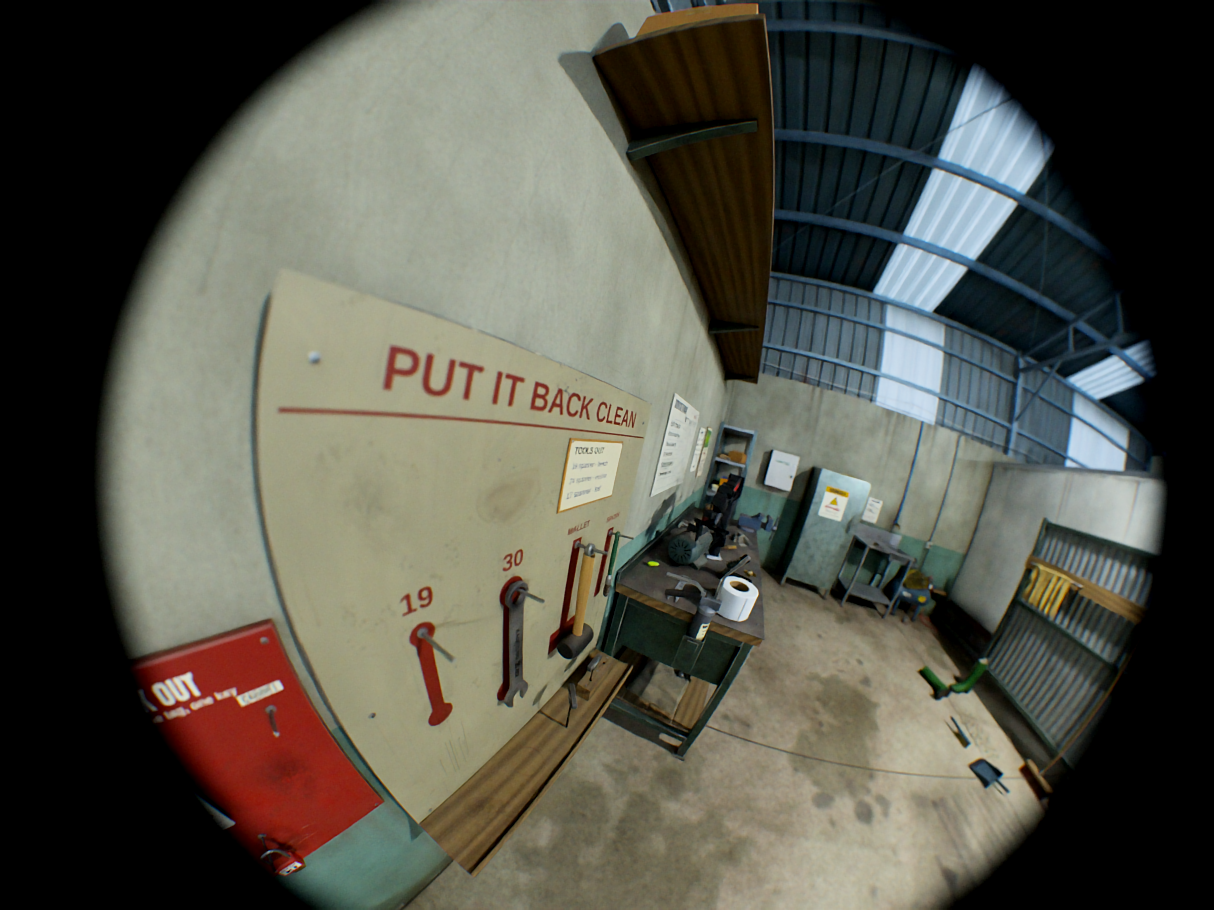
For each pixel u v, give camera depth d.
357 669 0.191
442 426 0.257
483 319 0.295
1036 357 1.550
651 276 0.640
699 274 0.916
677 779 0.894
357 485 0.186
